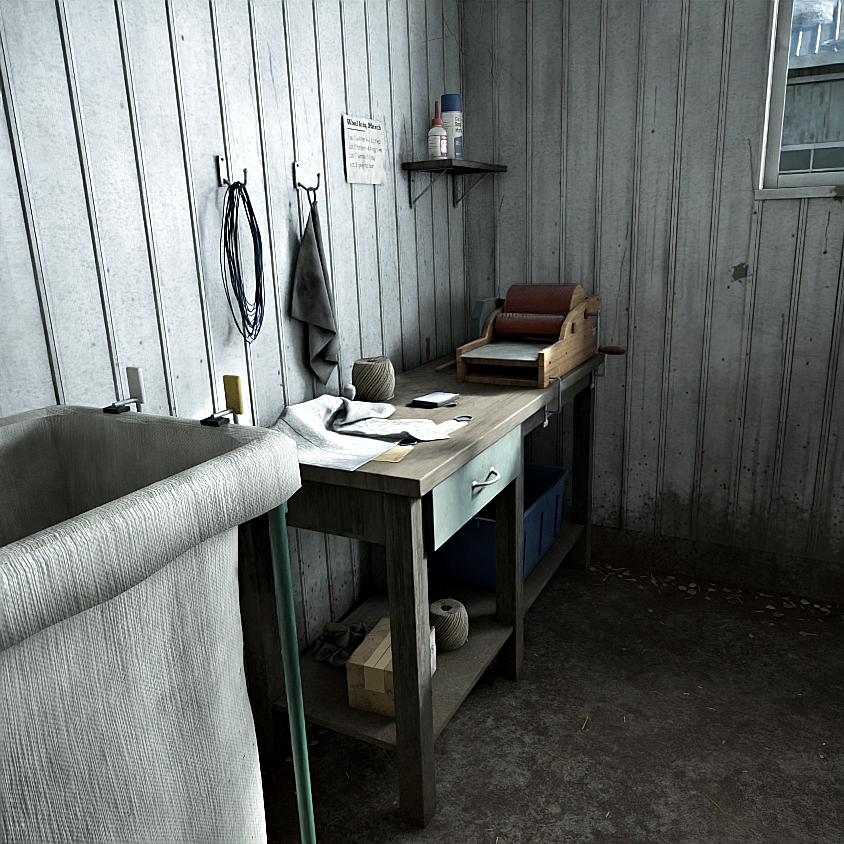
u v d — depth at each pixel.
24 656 0.640
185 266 1.456
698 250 2.268
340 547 2.069
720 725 1.802
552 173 2.418
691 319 2.329
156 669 0.795
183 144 1.420
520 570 1.939
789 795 1.579
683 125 2.198
